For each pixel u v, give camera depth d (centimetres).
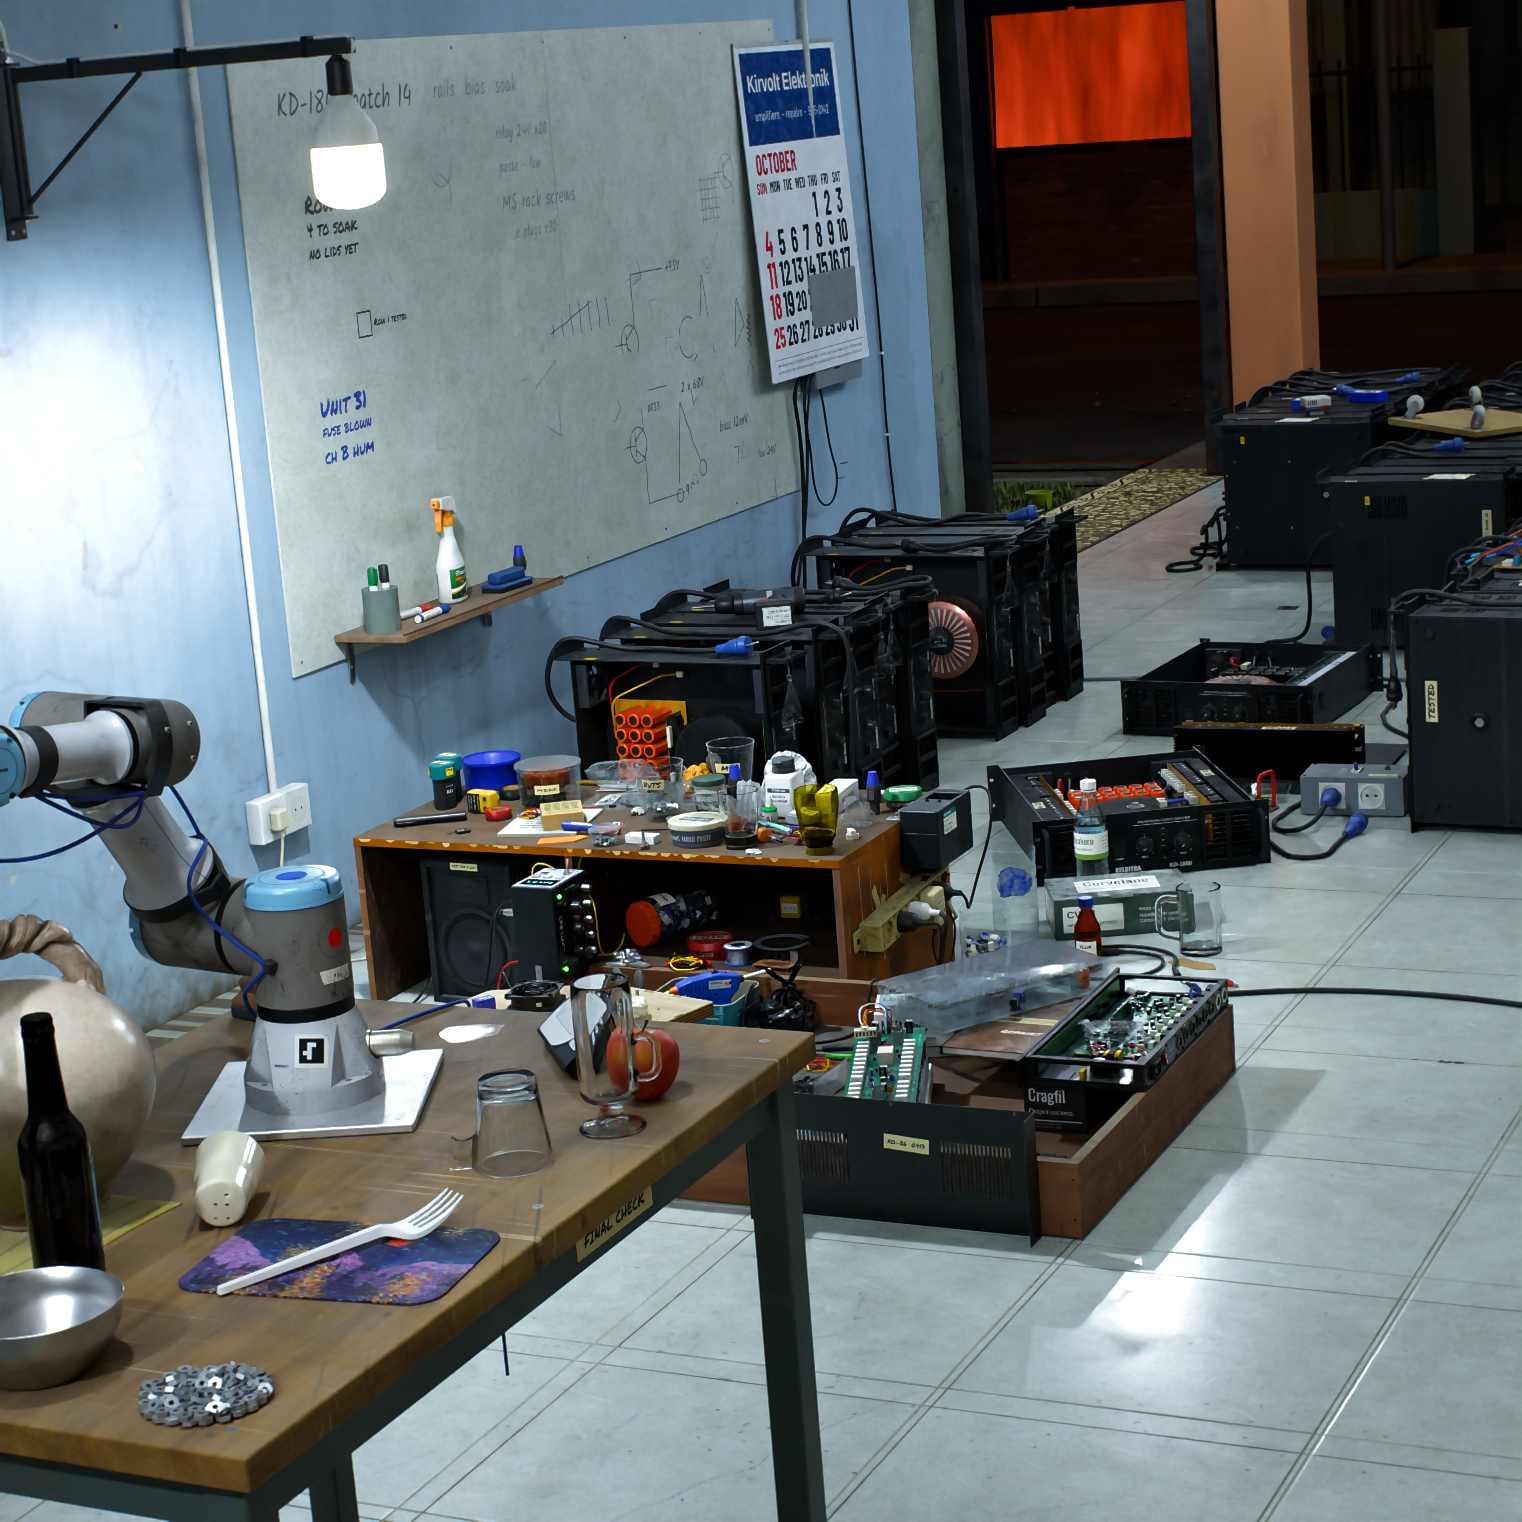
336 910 275.8
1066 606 823.3
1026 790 677.8
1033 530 797.7
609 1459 395.0
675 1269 456.2
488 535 702.7
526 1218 248.8
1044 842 644.6
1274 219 1196.6
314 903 273.7
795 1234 292.5
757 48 819.8
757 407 827.6
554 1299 448.4
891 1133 464.2
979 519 828.3
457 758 613.6
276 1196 258.2
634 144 760.4
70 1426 215.7
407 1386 231.9
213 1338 229.3
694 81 788.7
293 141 627.9
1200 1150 487.8
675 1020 498.5
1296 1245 446.8
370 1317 231.1
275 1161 266.7
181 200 595.7
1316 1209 459.7
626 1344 430.5
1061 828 643.6
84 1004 253.0
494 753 629.5
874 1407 404.3
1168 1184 474.5
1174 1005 519.2
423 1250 243.1
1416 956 579.1
